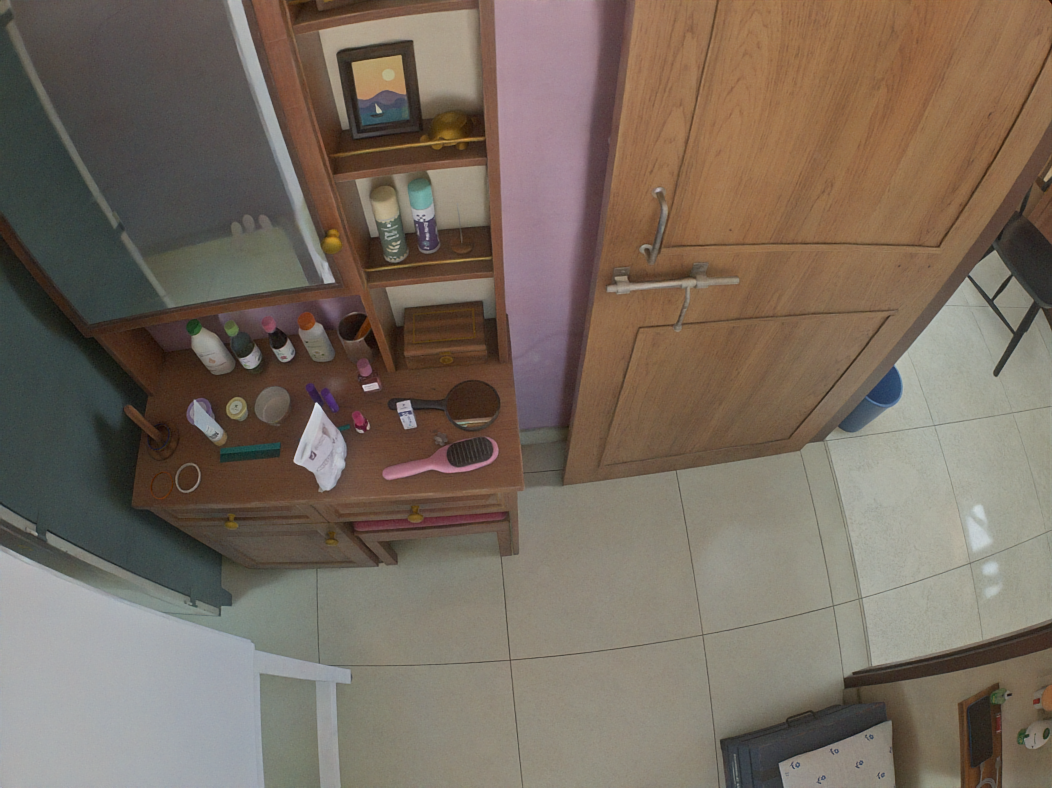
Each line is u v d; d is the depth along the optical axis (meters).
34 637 0.415
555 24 0.736
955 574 1.769
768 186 0.847
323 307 1.285
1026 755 0.714
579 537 1.887
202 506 1.156
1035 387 2.140
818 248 0.987
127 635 0.600
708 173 0.818
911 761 1.165
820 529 1.880
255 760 0.887
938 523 1.866
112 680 0.541
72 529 0.984
